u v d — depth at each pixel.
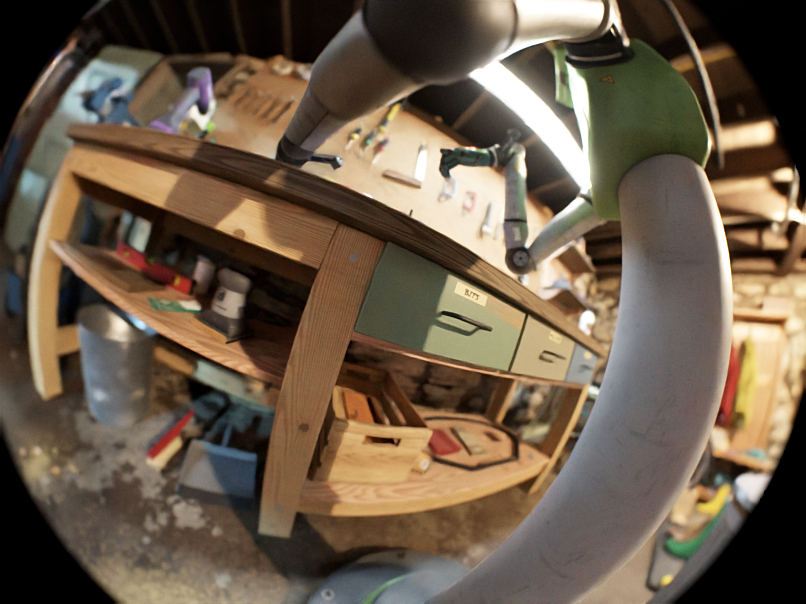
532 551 0.078
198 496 0.231
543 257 0.442
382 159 0.885
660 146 0.075
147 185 0.176
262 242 0.269
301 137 0.210
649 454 0.054
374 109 0.132
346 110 0.128
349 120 0.154
